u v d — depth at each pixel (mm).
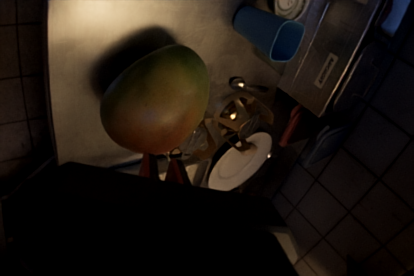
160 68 280
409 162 547
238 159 696
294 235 900
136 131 285
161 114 283
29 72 999
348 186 701
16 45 889
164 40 343
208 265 70
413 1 456
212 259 73
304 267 880
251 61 476
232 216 94
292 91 549
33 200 73
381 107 587
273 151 815
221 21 375
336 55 449
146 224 78
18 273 1126
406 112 535
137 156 464
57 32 250
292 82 545
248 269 73
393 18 465
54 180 79
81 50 282
